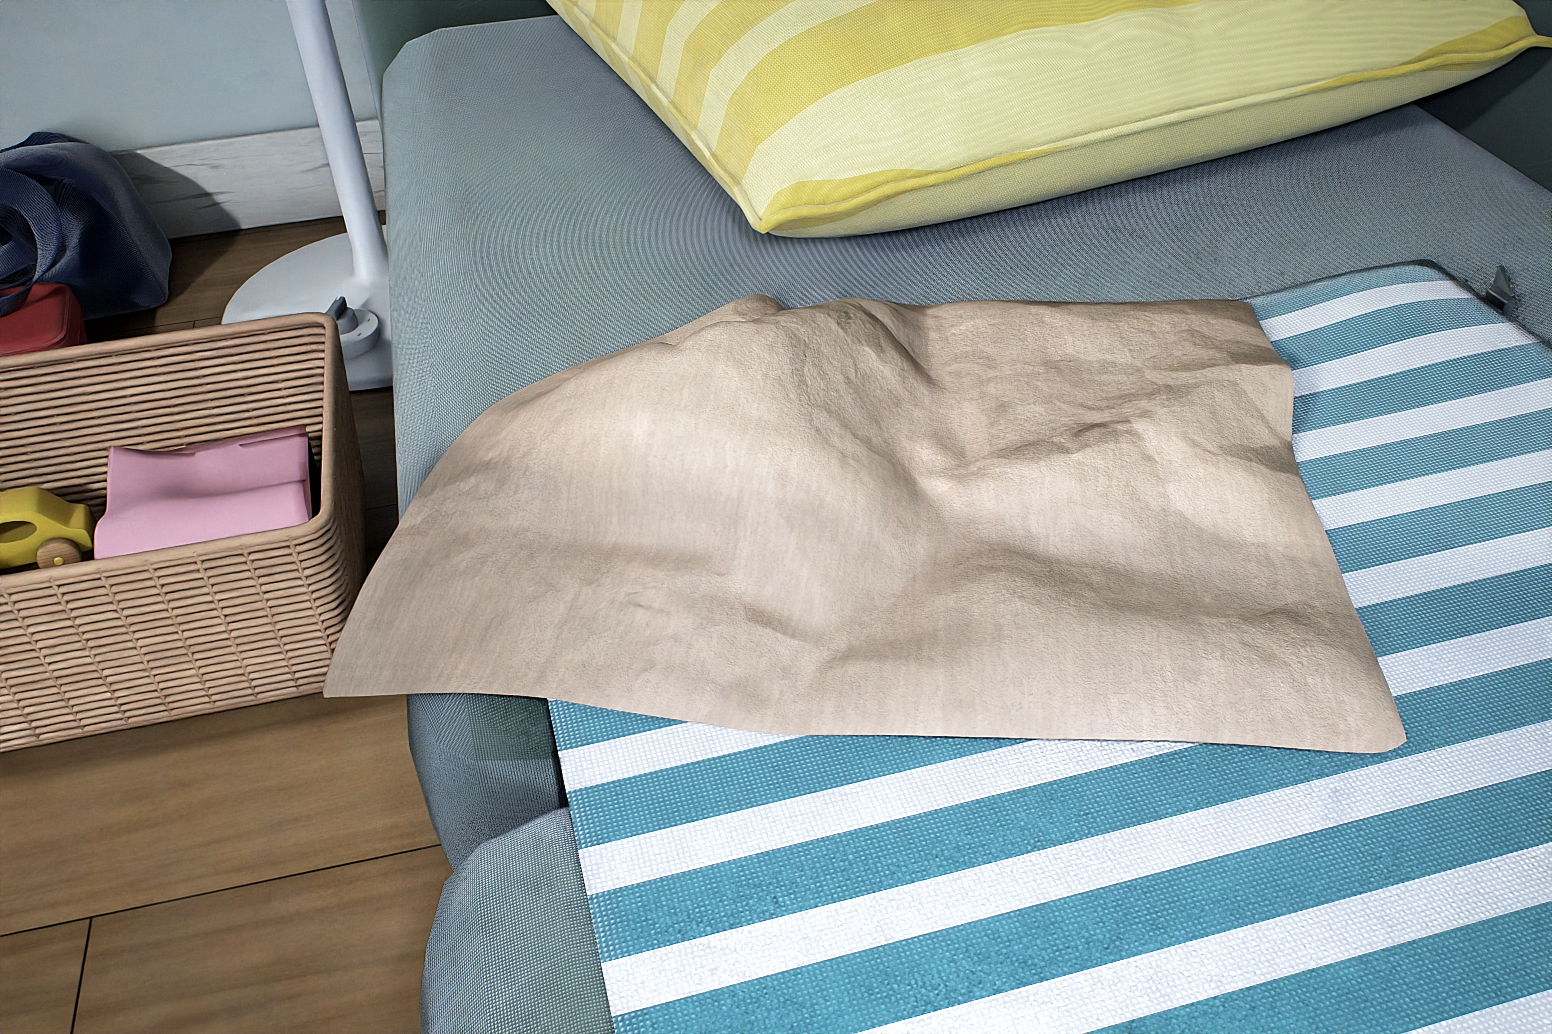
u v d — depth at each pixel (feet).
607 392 1.538
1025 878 1.177
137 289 4.767
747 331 1.552
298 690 3.336
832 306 1.686
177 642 3.152
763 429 1.487
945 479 1.574
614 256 2.076
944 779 1.264
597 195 2.238
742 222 2.146
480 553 1.542
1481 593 1.428
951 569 1.465
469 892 1.234
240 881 2.942
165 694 3.242
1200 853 1.190
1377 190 2.150
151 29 4.836
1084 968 1.108
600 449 1.517
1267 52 1.989
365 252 4.620
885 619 1.415
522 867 1.229
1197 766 1.265
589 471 1.518
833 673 1.351
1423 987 1.084
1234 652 1.320
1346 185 2.167
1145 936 1.129
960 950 1.125
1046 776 1.262
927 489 1.577
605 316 1.940
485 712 1.415
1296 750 1.275
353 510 3.557
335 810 3.082
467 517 1.605
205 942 2.827
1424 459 1.606
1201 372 1.658
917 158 1.828
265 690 3.310
